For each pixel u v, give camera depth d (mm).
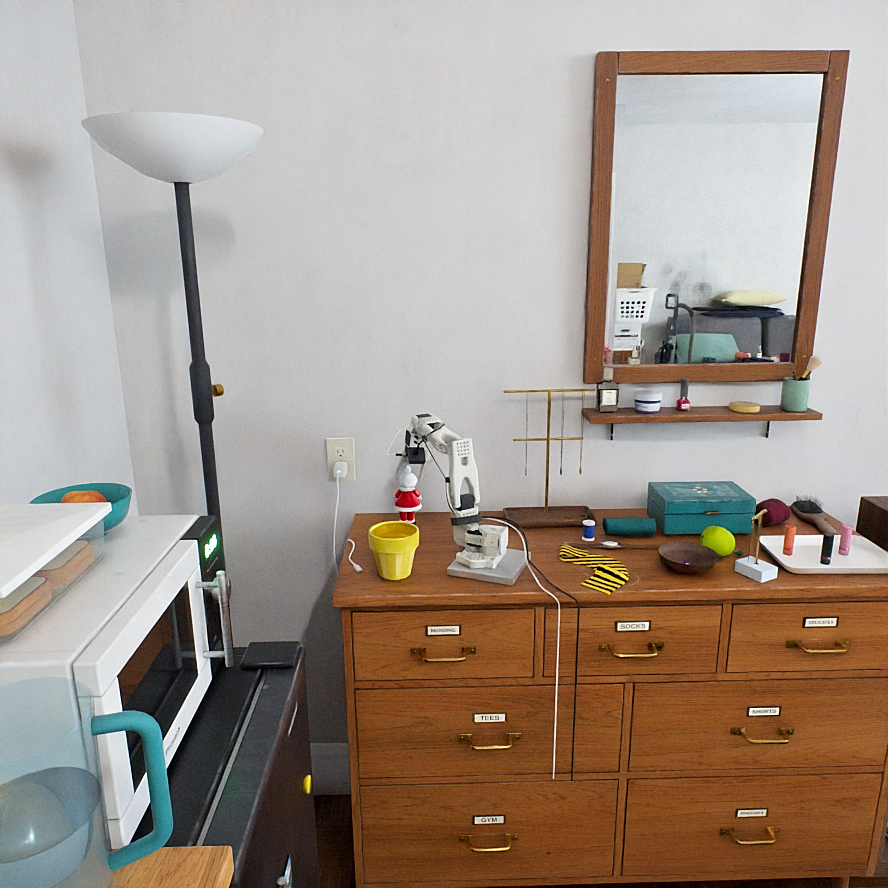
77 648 762
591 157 1636
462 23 1559
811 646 1450
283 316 1712
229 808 881
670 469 1834
